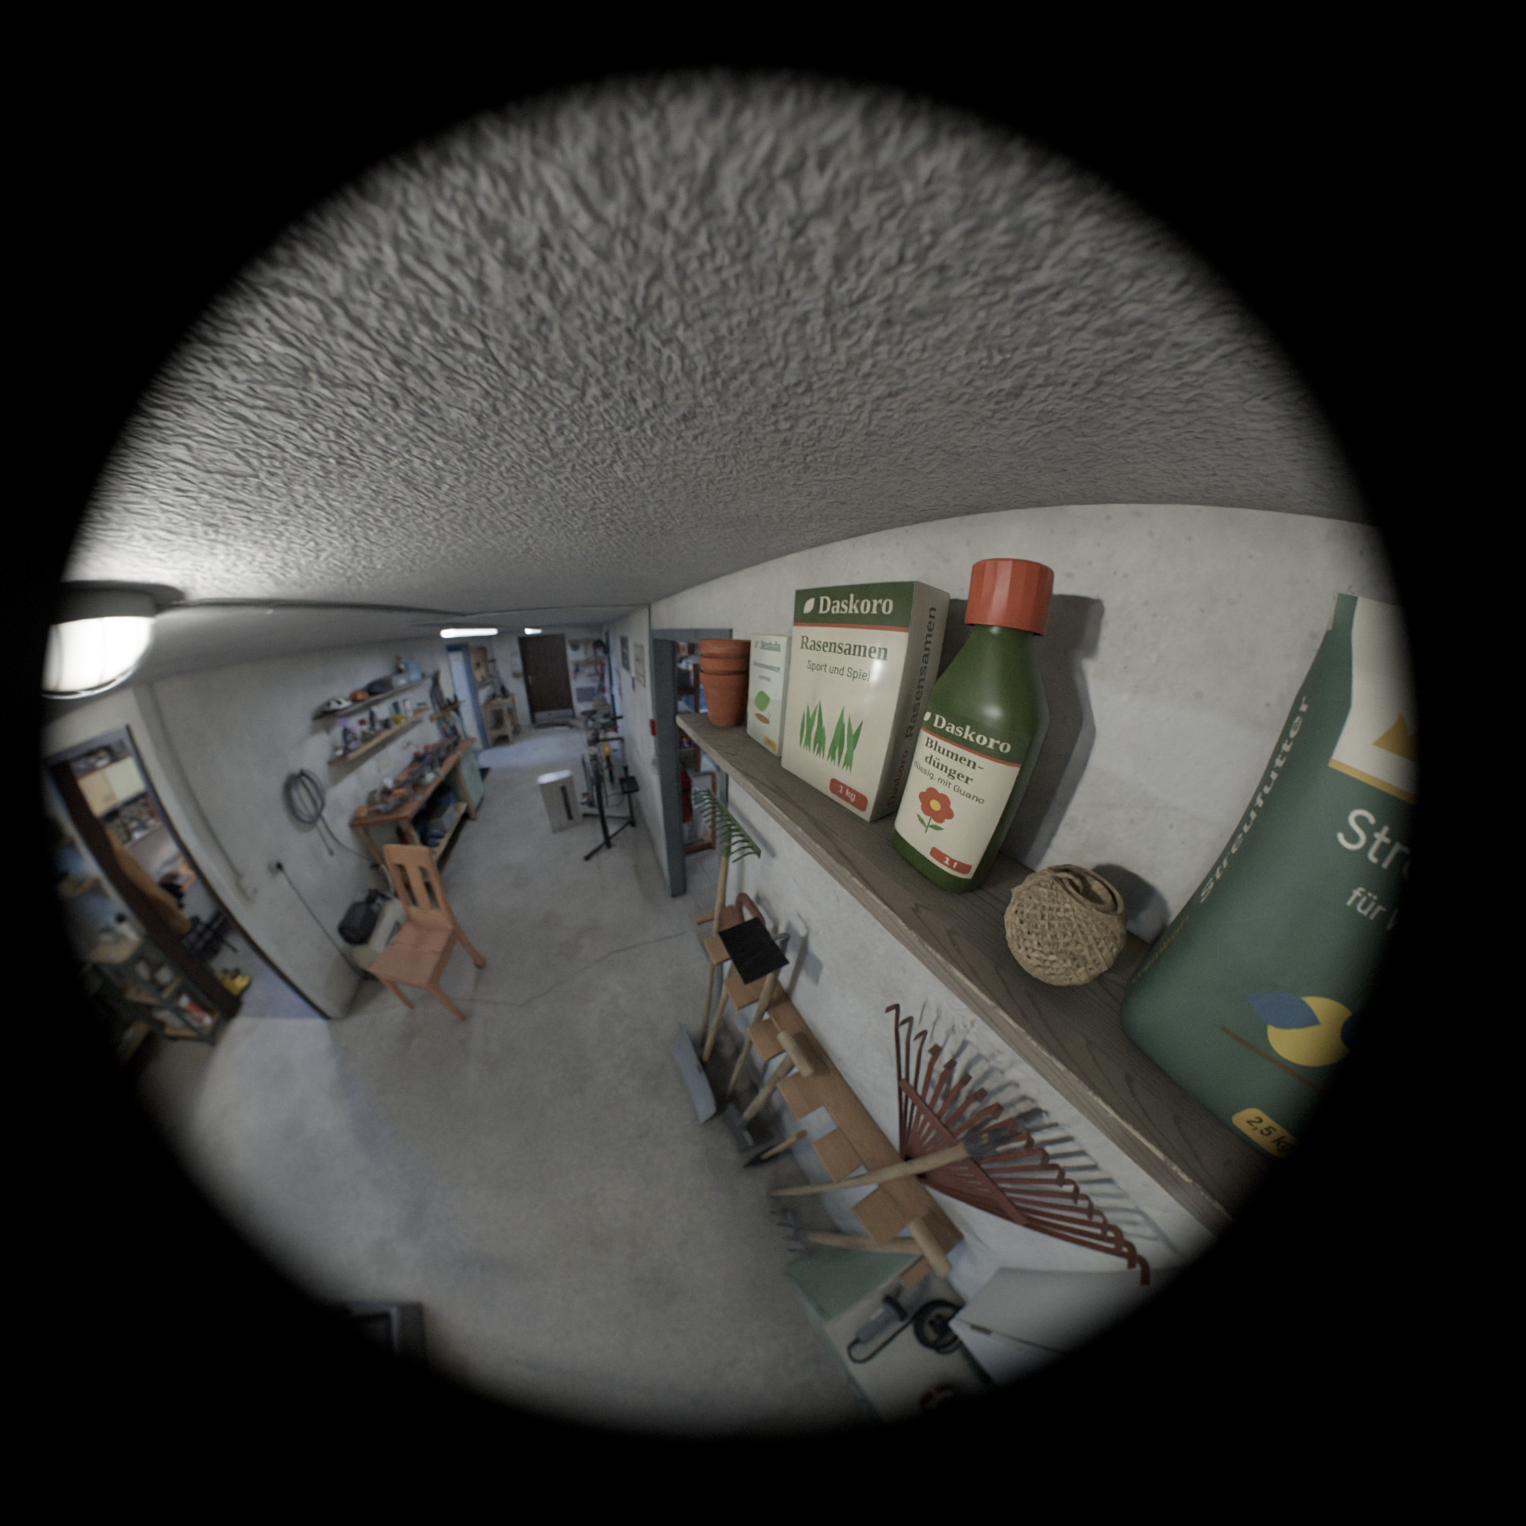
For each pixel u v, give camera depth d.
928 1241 0.186
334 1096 0.599
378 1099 0.712
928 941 0.188
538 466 0.189
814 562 0.470
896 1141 0.389
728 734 0.600
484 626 2.329
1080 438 0.087
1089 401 0.062
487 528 0.300
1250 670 0.070
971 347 0.065
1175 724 0.125
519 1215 0.516
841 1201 0.559
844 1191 0.546
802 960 0.683
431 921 1.447
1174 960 0.076
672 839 2.191
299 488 0.093
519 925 2.009
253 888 0.683
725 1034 1.456
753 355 0.097
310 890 1.086
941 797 0.225
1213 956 0.054
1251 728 0.074
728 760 0.483
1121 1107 0.056
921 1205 0.269
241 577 0.145
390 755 2.253
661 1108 1.077
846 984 0.536
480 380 0.086
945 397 0.102
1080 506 0.150
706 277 0.054
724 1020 1.532
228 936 0.925
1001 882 0.232
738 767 0.460
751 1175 0.809
